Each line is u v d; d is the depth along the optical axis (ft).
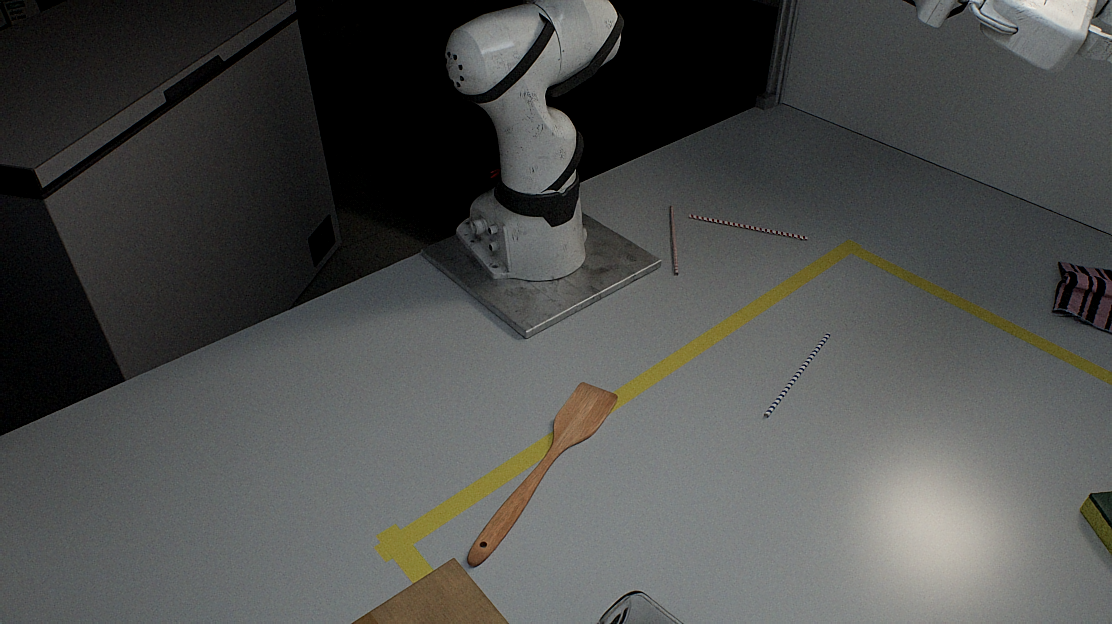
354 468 3.194
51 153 5.099
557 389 3.530
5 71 6.108
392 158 9.465
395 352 3.725
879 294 4.035
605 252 4.253
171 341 6.474
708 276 4.161
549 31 3.367
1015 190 4.738
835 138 5.333
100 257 5.601
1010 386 3.523
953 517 2.992
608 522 2.987
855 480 3.130
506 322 3.872
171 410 3.447
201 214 6.611
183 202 6.371
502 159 3.812
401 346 3.757
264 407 3.458
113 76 6.020
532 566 2.845
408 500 3.072
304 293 8.587
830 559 2.858
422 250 4.285
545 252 3.998
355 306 3.990
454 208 8.800
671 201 4.733
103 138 5.457
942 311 3.928
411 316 3.927
